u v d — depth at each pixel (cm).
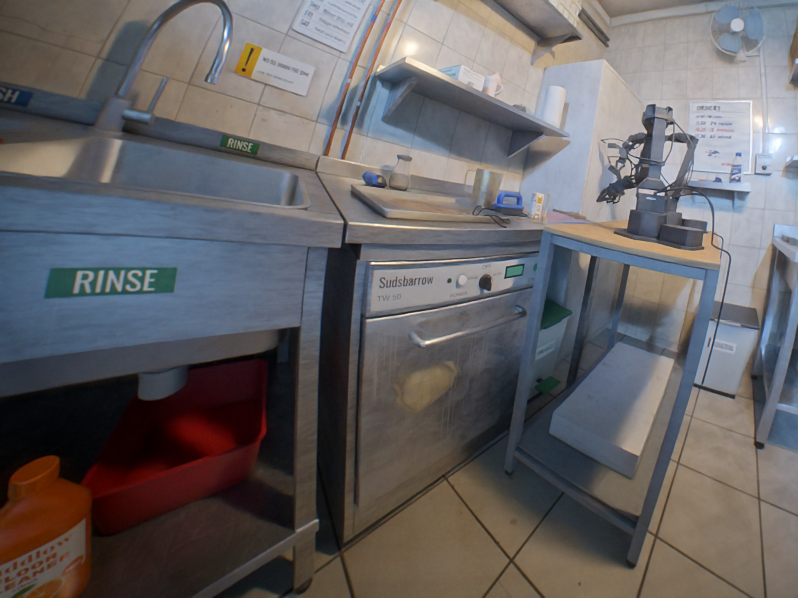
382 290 41.6
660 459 40.2
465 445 53.8
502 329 67.6
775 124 155.6
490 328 58.1
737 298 139.2
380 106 94.2
